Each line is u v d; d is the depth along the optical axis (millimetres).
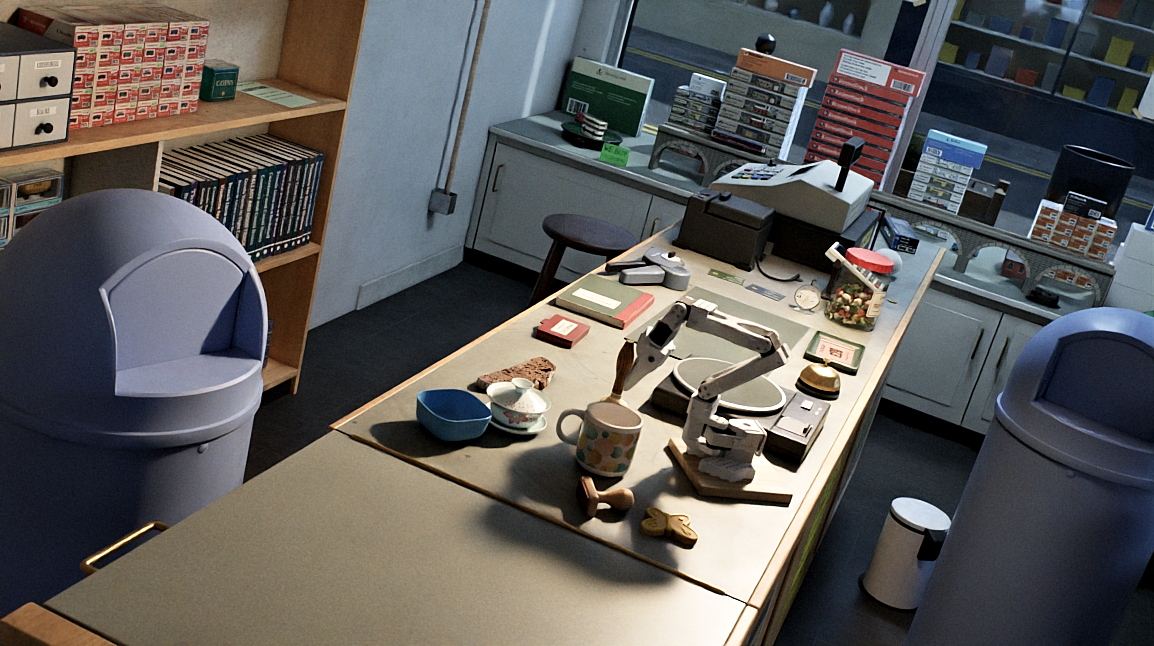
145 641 1261
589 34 5742
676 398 2093
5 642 1242
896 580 3520
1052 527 2927
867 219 3403
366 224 4496
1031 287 4736
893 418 4944
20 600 2055
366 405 1868
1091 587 2951
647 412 2095
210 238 2046
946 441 4853
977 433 4840
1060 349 2957
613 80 5668
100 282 1913
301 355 3842
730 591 1625
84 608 1286
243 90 3394
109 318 1907
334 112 3592
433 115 4693
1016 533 2979
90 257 1924
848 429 2241
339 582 1435
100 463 1969
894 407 4933
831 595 3538
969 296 4689
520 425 1886
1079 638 3004
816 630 3347
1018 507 2972
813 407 2188
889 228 3676
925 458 4642
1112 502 2873
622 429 1800
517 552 1588
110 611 1291
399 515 1602
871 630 3415
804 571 3110
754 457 1991
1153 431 2884
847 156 3104
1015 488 2977
